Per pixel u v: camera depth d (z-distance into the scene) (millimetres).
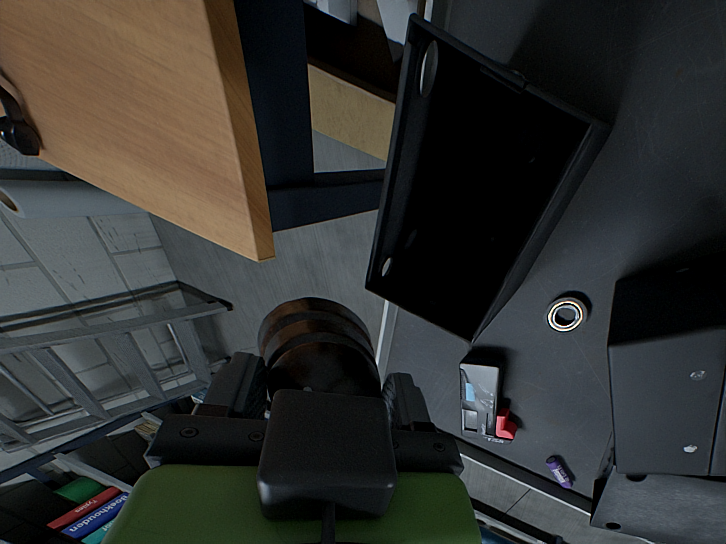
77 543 1781
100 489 1613
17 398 1387
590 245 244
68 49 294
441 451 122
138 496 81
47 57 306
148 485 83
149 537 74
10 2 289
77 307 1396
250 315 1639
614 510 318
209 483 87
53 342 1225
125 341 1389
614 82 194
